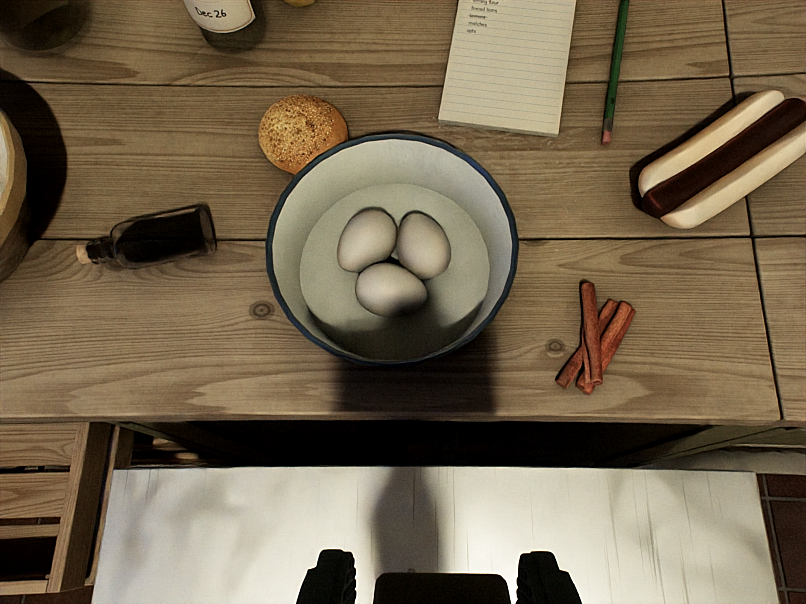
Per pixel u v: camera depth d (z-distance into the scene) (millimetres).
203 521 599
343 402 545
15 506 800
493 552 584
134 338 566
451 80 621
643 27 639
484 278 565
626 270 571
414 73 633
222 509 601
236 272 580
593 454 1136
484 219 563
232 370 555
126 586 586
